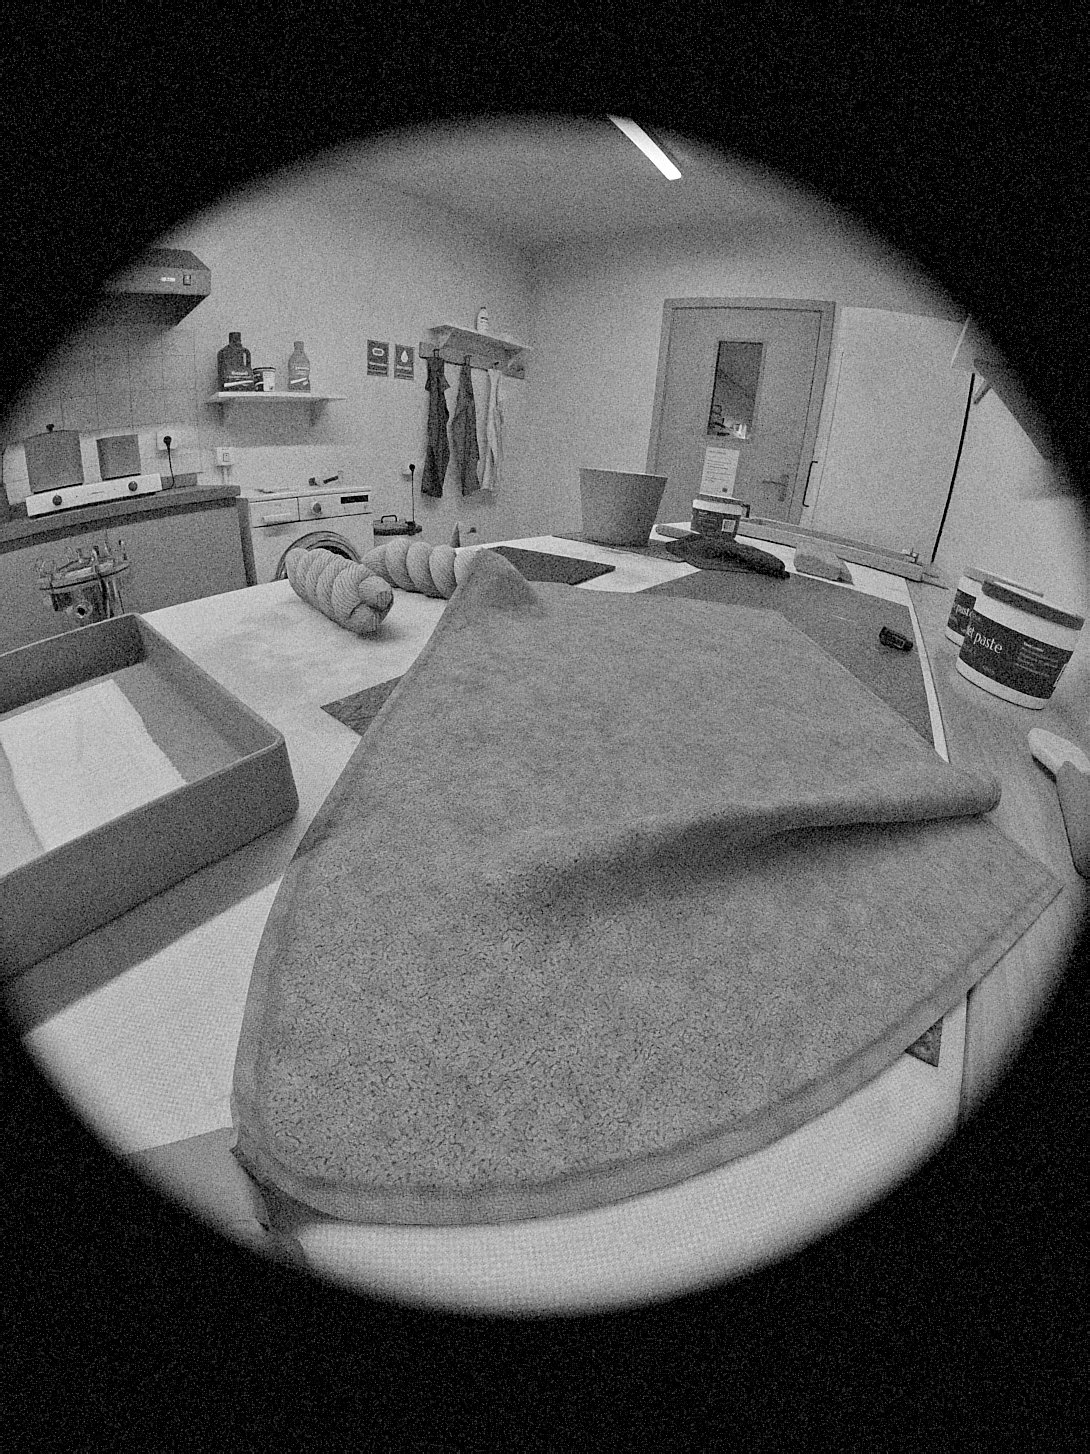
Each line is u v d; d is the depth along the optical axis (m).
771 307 2.065
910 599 0.700
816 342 2.018
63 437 1.150
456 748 0.219
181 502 1.432
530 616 0.389
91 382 1.337
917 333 1.287
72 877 0.107
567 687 0.283
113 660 0.276
